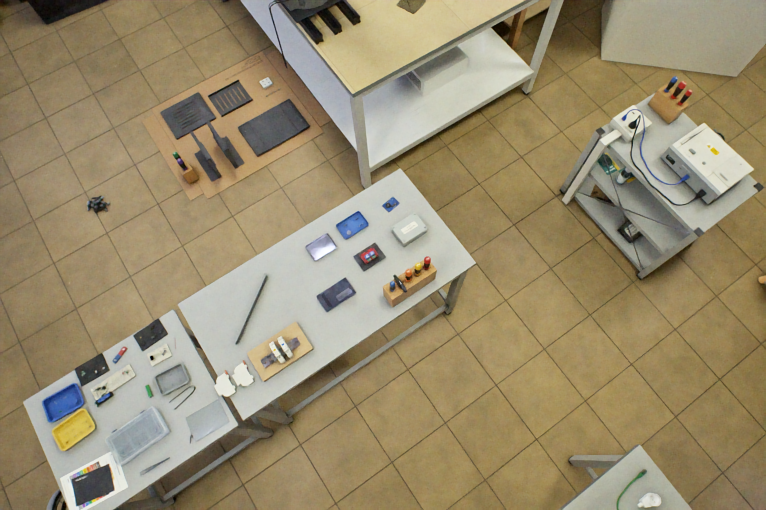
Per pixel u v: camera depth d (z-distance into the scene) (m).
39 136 3.266
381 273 2.133
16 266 2.955
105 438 1.926
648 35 3.225
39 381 2.726
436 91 3.093
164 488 2.545
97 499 1.852
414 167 3.178
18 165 3.191
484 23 2.407
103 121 3.304
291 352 1.971
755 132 3.270
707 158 2.374
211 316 2.070
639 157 2.489
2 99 3.368
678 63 3.397
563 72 3.435
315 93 3.090
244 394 1.963
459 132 3.267
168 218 3.060
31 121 3.306
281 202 3.096
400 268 2.141
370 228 2.204
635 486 1.828
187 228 3.037
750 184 2.437
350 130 2.997
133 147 3.234
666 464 2.578
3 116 3.321
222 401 1.973
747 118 3.308
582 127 3.281
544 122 3.294
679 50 3.296
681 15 3.051
